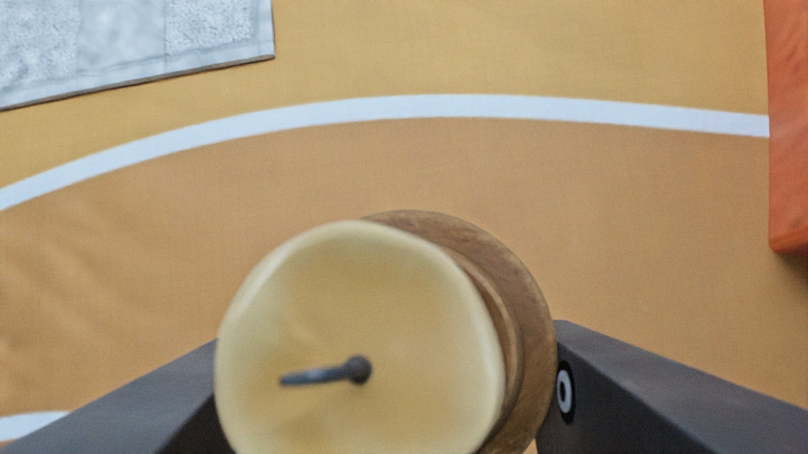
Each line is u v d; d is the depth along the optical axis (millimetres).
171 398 60
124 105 241
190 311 224
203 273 226
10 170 238
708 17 237
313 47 241
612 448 63
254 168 233
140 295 226
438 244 84
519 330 81
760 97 229
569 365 79
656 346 213
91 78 240
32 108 243
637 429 57
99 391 219
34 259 230
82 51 243
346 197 229
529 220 224
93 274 228
